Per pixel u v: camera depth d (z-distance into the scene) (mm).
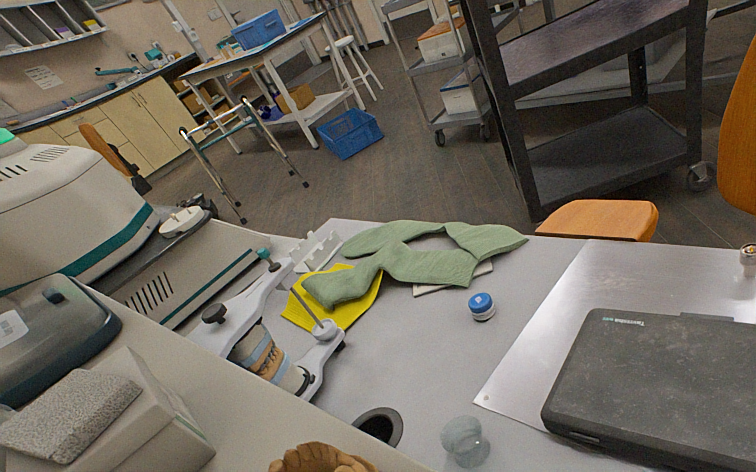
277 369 539
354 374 596
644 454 376
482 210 2441
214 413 296
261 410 281
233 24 6620
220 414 293
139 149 5615
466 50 2795
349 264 808
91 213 749
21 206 698
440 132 3200
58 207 722
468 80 2765
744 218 1707
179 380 339
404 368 569
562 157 2112
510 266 637
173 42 6174
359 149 3827
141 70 5971
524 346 521
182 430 251
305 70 7603
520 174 1782
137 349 399
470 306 570
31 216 705
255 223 3524
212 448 268
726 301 467
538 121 2960
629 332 447
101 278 789
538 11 4870
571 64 1543
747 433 344
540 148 2253
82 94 5645
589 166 1972
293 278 565
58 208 722
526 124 2995
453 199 2647
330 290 682
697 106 1663
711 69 2596
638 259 554
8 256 713
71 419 232
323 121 4937
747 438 341
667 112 2447
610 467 392
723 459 339
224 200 4223
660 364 410
